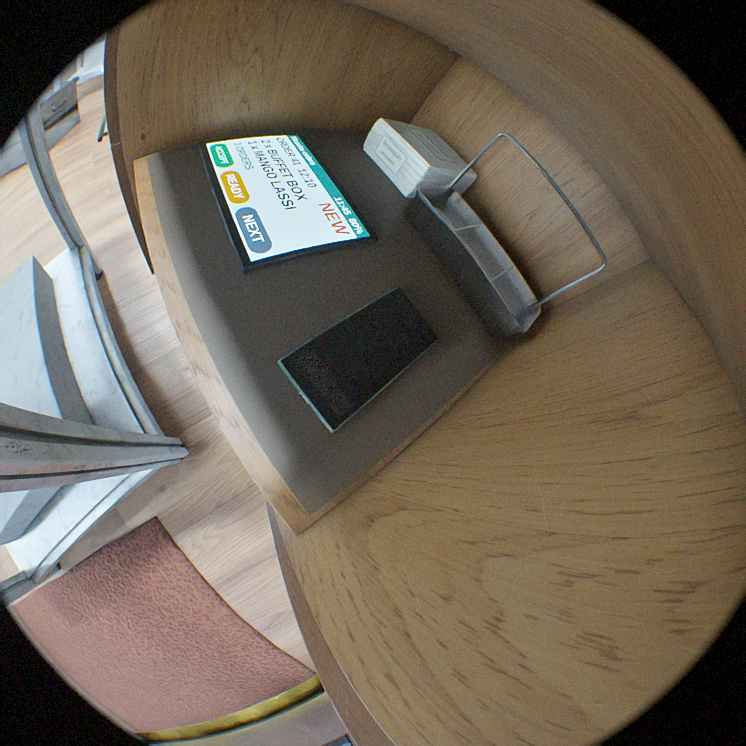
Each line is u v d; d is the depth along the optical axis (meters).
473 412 0.221
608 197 0.235
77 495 0.225
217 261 0.206
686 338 0.076
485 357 0.322
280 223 0.235
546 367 0.200
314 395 0.209
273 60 0.158
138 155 0.174
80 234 0.280
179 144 0.207
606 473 0.068
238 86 0.175
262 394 0.199
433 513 0.121
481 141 0.333
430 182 0.329
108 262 0.441
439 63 0.241
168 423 0.458
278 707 0.294
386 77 0.258
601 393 0.111
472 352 0.313
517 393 0.195
